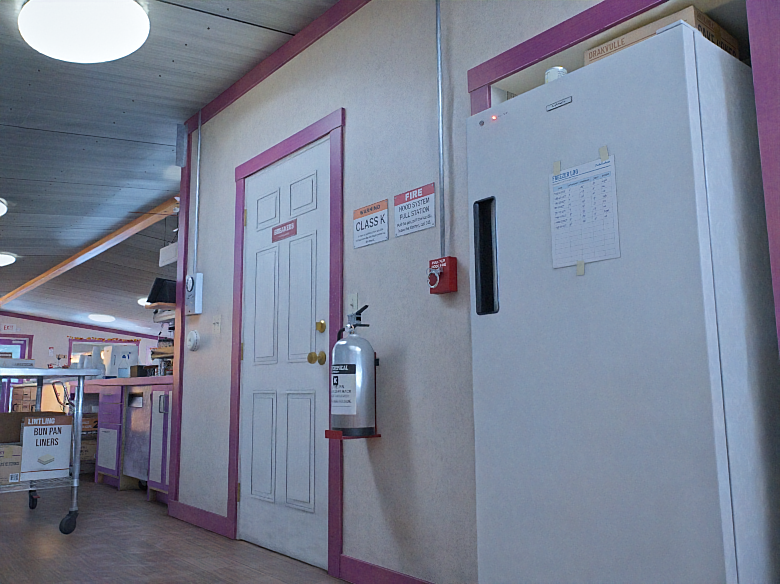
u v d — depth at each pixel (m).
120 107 4.399
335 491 2.964
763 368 1.730
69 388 7.408
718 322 1.607
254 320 3.728
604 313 1.779
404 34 2.894
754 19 1.722
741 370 1.651
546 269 1.941
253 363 3.693
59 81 3.929
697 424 1.561
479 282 2.141
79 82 3.968
